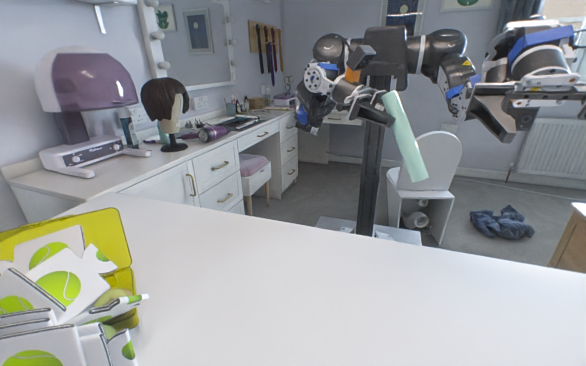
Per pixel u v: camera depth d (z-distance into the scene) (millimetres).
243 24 2365
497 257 1727
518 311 461
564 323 439
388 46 728
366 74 773
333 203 2414
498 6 2310
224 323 449
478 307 469
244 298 496
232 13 2207
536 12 2088
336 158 3379
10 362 300
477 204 2353
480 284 517
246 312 468
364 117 520
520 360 386
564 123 2368
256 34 2545
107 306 373
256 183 2039
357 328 437
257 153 2394
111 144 1256
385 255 598
